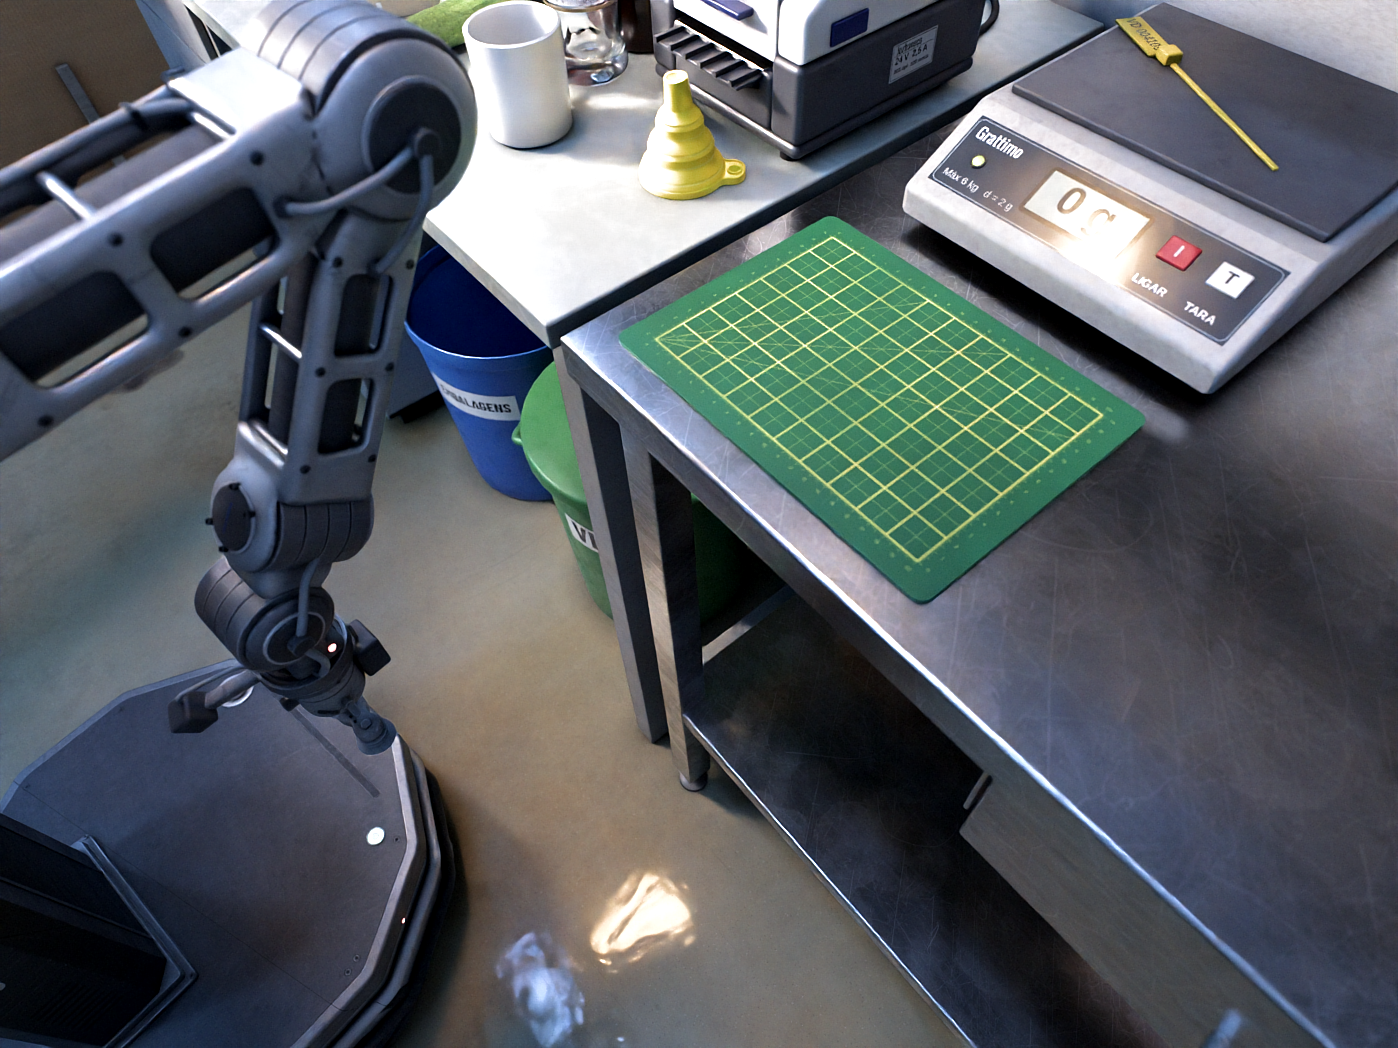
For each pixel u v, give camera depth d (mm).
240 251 441
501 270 704
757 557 1616
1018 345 632
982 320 648
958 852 1013
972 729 478
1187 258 590
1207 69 686
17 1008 821
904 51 762
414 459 1779
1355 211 578
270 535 542
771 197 749
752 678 1147
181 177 389
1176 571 522
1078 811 443
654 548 834
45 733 1458
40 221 388
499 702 1465
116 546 1676
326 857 1075
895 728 1102
